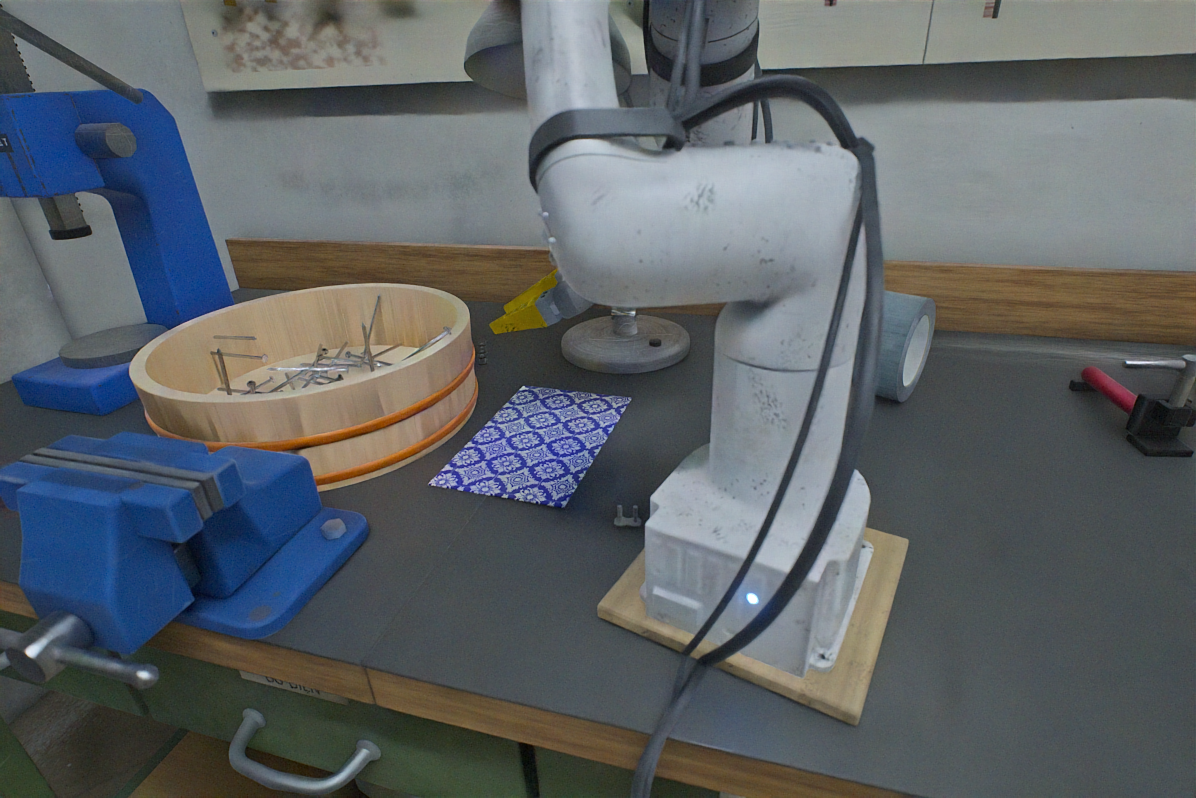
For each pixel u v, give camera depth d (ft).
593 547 1.673
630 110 1.005
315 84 3.189
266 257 3.747
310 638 1.434
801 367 1.134
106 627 1.256
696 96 1.026
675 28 1.518
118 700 1.954
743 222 1.011
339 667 1.404
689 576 1.280
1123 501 1.755
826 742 1.169
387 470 2.018
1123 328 2.680
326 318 2.721
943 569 1.551
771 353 1.136
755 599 1.214
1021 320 2.776
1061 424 2.128
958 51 2.420
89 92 2.375
